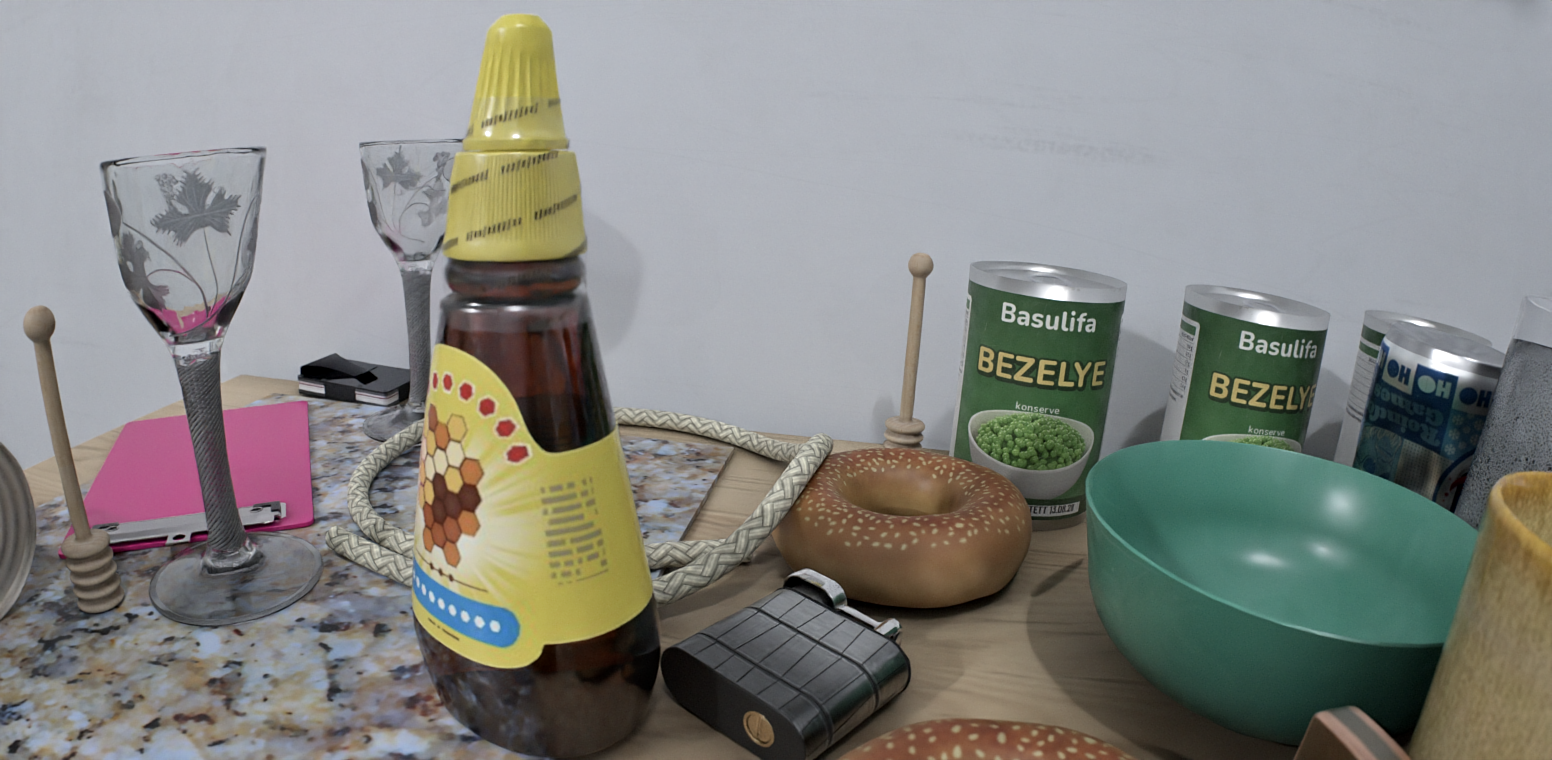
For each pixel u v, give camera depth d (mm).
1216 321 334
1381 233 395
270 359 532
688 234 462
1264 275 415
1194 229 416
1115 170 415
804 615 247
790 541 298
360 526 306
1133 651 215
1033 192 426
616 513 199
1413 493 247
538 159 174
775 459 424
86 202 526
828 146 436
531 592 185
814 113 432
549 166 177
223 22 465
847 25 415
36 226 544
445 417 184
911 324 401
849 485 332
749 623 241
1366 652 159
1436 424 260
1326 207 398
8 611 212
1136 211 419
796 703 207
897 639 243
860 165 436
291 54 465
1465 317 396
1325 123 384
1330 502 276
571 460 187
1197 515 297
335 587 270
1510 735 100
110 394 575
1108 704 238
